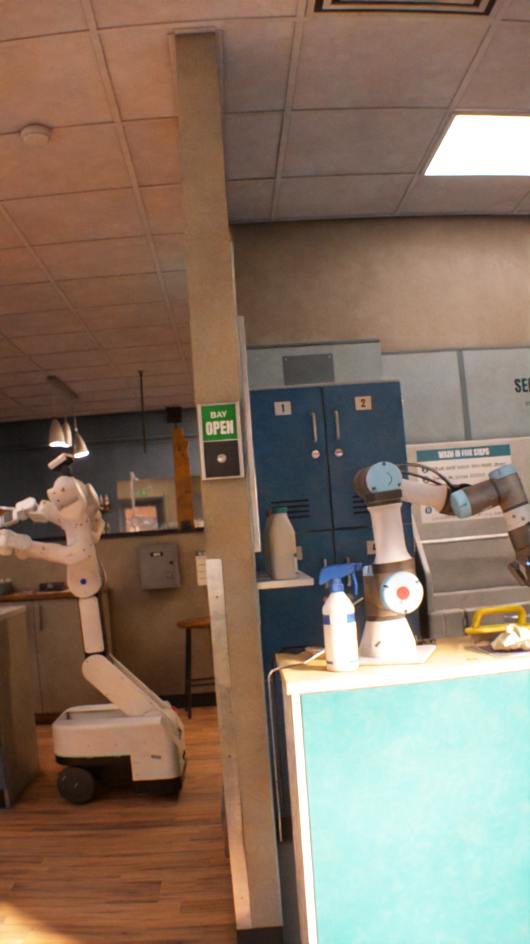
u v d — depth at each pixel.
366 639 1.901
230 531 2.215
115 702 3.855
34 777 4.111
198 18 2.248
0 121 2.741
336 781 1.677
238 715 2.181
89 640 3.911
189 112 2.297
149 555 5.783
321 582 1.814
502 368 3.984
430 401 3.959
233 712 2.181
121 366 7.201
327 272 3.995
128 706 3.856
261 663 2.193
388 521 1.782
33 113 2.718
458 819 1.680
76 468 9.756
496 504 1.811
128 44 2.354
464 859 1.673
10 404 8.624
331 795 1.675
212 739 4.818
